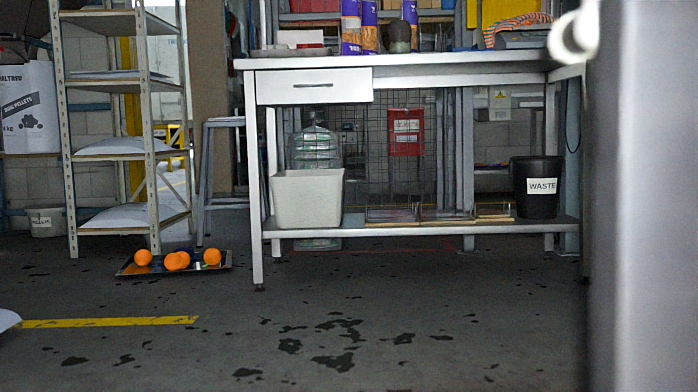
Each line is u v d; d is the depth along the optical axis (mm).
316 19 2718
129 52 3769
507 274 2394
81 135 3833
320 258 2784
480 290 2174
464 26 2695
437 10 2700
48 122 3453
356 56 2121
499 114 4701
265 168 6301
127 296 2236
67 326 1908
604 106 471
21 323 1957
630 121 437
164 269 2601
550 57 2106
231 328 1835
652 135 438
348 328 1802
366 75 2139
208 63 5232
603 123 474
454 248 2922
